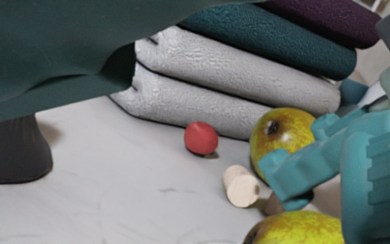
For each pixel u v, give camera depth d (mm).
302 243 309
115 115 507
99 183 387
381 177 149
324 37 615
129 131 491
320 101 635
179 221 394
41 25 65
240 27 534
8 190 330
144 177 427
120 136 472
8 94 78
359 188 152
